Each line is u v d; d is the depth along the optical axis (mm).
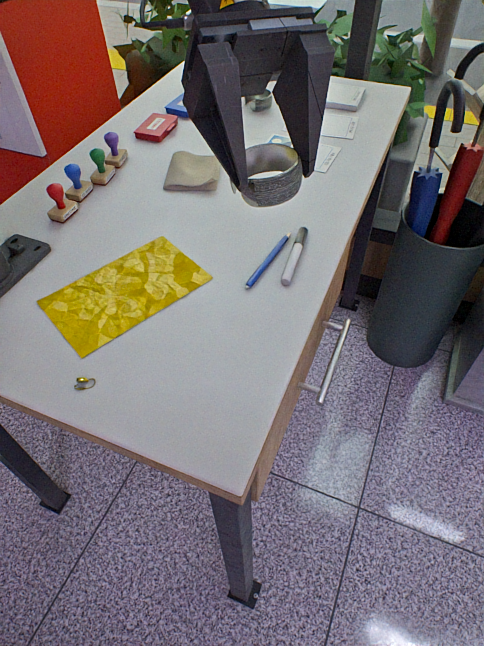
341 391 1400
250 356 571
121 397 536
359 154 882
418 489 1199
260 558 1100
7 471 1256
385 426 1320
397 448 1275
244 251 702
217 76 325
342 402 1375
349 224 740
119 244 720
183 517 1166
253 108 1003
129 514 1174
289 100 387
